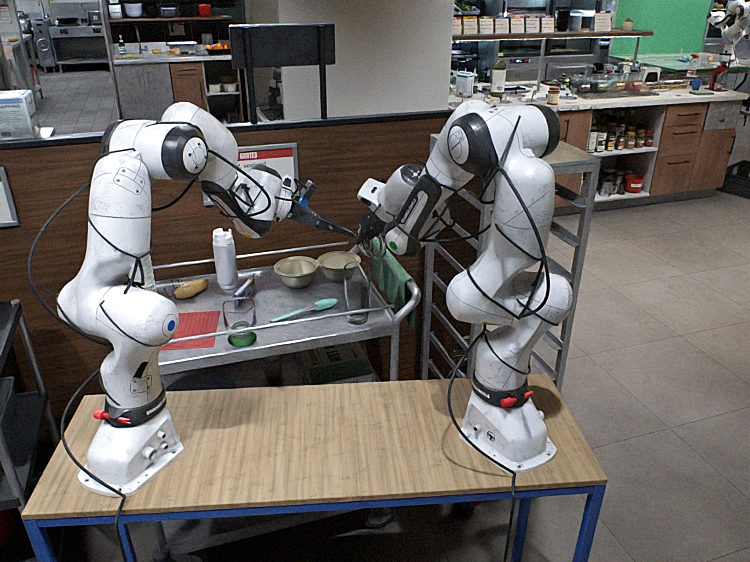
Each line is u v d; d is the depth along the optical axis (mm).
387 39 3900
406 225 1396
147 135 1158
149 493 1227
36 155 1876
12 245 1966
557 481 1265
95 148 1922
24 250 1984
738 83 8843
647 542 2156
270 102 4714
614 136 4806
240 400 1493
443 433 1394
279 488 1243
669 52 8071
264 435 1383
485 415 1328
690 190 5252
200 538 1913
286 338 1751
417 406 1478
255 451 1337
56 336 2143
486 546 2140
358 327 1807
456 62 8118
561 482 1263
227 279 1985
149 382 1245
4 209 1906
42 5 11189
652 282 3943
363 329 1769
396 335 1814
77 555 2089
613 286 3890
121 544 1187
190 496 1222
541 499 2331
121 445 1231
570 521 2238
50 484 1244
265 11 4883
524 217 1102
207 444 1355
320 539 2161
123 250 1131
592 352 3223
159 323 1138
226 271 1972
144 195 1142
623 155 5356
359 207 2304
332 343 1752
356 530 2197
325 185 2223
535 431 1303
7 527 1914
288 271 2062
